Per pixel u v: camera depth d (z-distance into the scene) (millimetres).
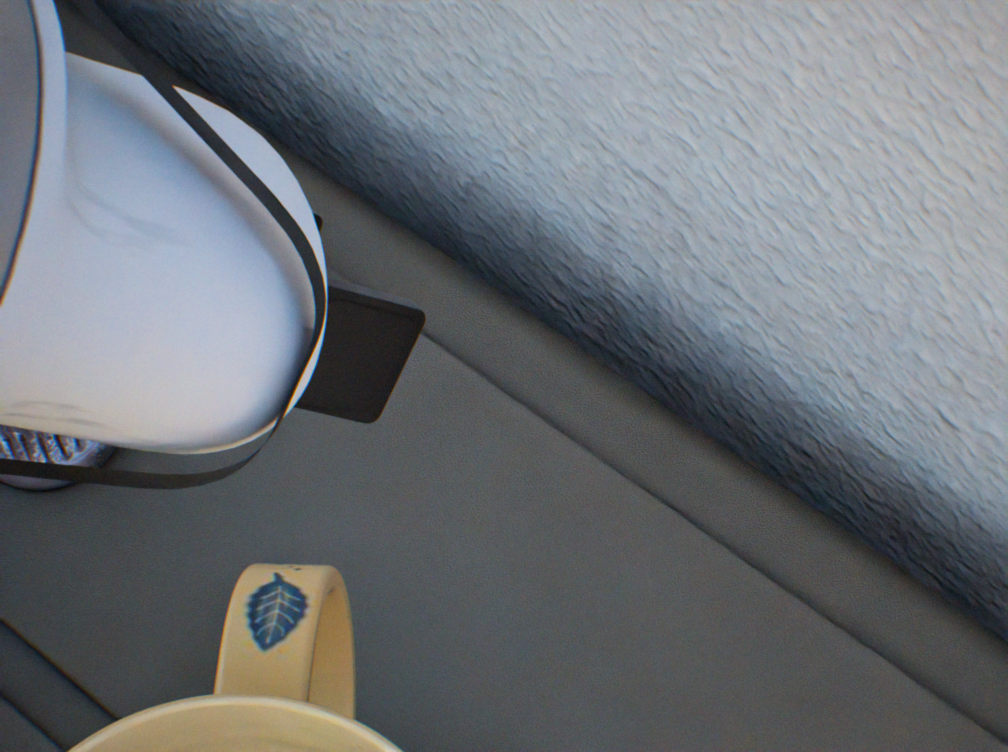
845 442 589
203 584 540
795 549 545
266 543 545
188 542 546
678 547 542
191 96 387
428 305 581
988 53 453
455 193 636
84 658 532
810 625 532
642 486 554
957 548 587
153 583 541
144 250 351
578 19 539
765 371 591
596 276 616
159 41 695
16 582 542
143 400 360
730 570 539
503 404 562
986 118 467
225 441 376
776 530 548
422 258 589
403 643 532
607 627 533
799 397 589
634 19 524
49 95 338
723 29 505
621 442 560
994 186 480
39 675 533
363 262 587
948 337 528
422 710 524
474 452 556
